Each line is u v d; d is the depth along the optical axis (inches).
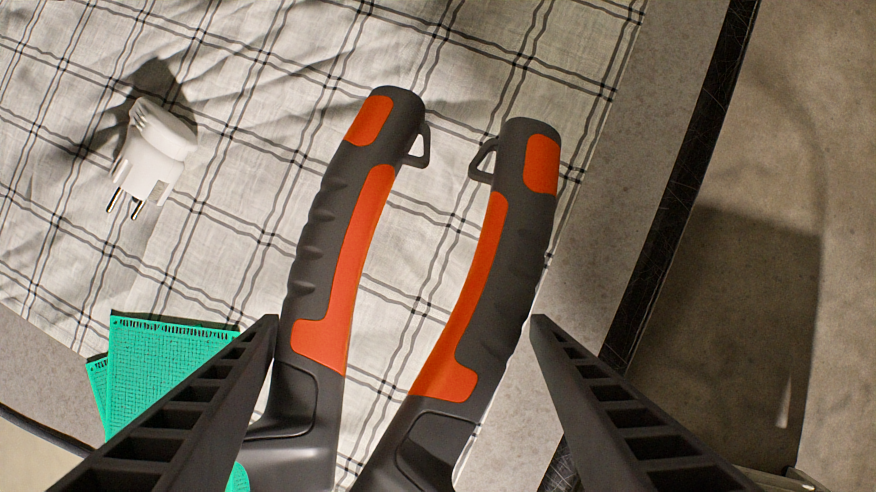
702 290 39.97
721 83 11.41
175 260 12.81
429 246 12.00
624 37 11.70
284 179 12.55
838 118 39.17
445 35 12.24
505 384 11.62
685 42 11.54
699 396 39.47
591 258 11.55
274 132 12.66
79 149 13.43
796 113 39.70
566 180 11.68
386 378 11.94
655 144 11.51
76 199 13.34
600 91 11.70
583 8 11.87
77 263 13.22
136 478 3.17
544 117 11.83
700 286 40.01
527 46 11.98
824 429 37.83
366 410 11.95
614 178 11.58
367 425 11.93
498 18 12.11
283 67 12.74
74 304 13.16
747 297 39.44
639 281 11.39
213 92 12.90
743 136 40.22
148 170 11.64
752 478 33.68
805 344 38.54
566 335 5.52
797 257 39.06
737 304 39.52
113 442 3.42
